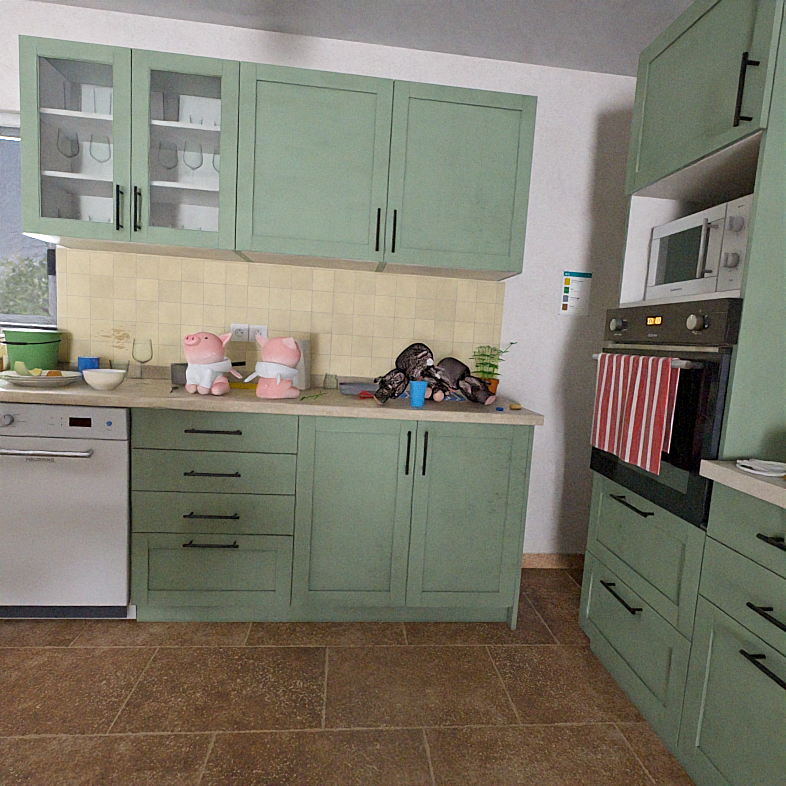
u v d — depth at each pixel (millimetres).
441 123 2054
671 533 1446
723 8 1354
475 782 1347
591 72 2416
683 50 1513
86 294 2292
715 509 1282
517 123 2085
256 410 1807
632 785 1369
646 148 1680
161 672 1696
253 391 2111
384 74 2321
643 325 1598
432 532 2001
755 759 1135
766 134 1206
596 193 2487
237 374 2018
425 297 2452
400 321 2453
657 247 1743
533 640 2015
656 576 1516
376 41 2278
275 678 1701
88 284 2288
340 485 1941
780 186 1223
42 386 1858
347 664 1797
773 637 1095
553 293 2523
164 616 1982
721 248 1446
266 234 2034
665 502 1448
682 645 1377
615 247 2528
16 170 2252
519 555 2043
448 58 2342
